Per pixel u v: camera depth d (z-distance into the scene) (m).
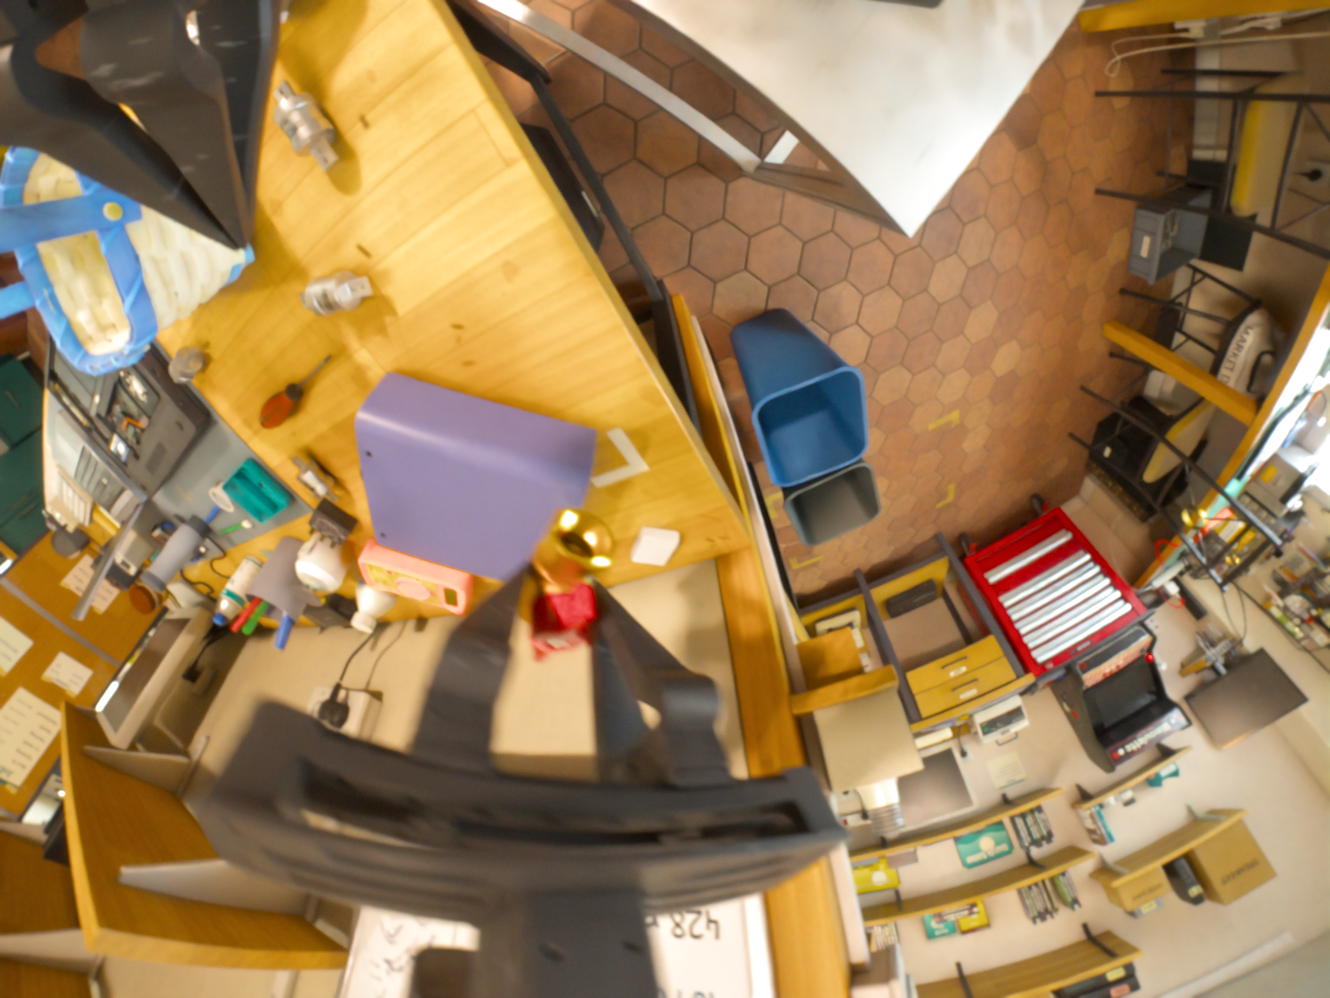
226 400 0.308
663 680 0.094
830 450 0.940
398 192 0.222
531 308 0.265
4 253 0.816
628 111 0.857
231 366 0.287
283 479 0.365
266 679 0.538
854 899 0.133
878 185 0.337
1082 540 1.304
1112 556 1.256
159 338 0.269
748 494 0.514
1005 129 0.806
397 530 0.305
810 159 0.905
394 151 0.208
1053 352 1.189
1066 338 1.155
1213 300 0.815
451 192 0.224
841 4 0.252
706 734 0.086
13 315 0.930
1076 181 0.848
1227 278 0.727
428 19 0.169
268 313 0.261
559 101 0.841
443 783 0.052
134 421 0.297
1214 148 0.611
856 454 0.889
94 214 0.099
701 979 0.103
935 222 0.968
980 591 1.514
